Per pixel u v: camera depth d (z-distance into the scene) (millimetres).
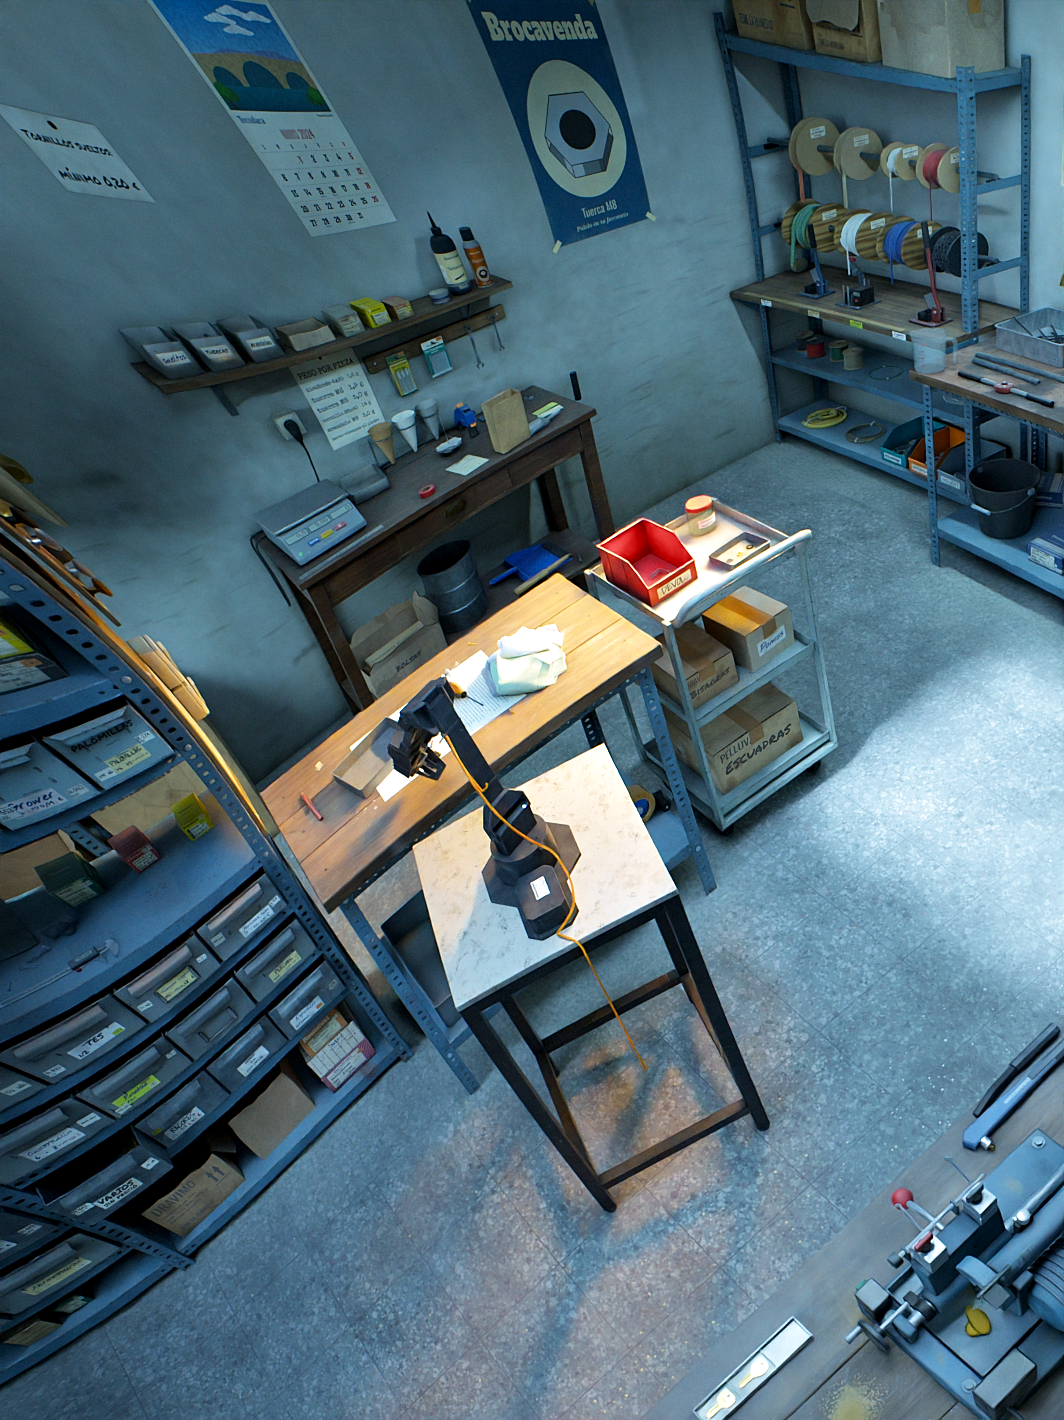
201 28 2426
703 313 3821
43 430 2524
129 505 2682
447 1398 2307
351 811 2147
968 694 3618
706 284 3723
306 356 2662
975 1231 1527
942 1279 1522
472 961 1892
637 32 2946
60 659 1637
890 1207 1690
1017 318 3385
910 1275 1625
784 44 2966
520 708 2309
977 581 3970
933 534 3909
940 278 3682
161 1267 2350
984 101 2933
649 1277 2525
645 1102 2783
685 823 2902
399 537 2967
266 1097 2460
